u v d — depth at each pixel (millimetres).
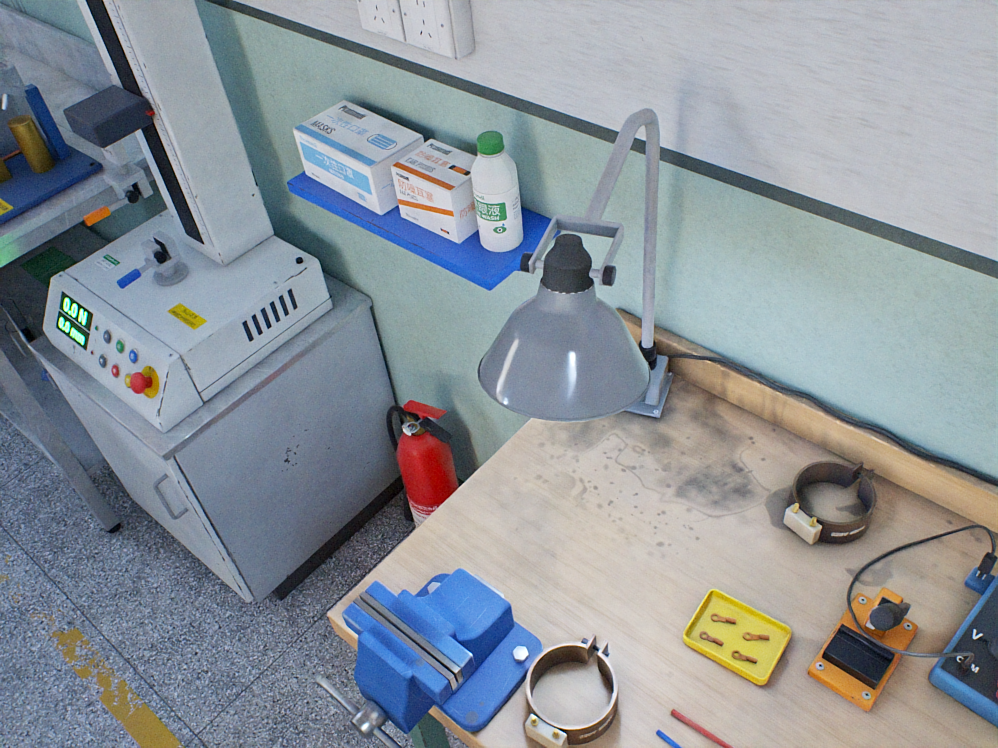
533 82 1167
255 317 1682
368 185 1328
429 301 1702
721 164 1043
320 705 1898
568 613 1051
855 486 1135
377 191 1326
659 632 1023
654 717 956
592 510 1149
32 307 2594
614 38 1037
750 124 983
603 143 1148
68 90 2136
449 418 1956
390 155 1314
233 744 1857
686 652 1003
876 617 768
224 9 1564
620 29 1023
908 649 981
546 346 759
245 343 1691
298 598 2085
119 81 1549
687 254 1167
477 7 1153
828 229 997
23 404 1923
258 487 1839
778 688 965
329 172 1393
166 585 2146
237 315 1651
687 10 950
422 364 1885
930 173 878
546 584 1081
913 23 803
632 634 1025
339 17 1360
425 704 936
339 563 2141
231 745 1856
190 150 1582
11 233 1737
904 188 906
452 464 1887
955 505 1085
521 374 770
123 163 1551
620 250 1250
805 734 929
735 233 1091
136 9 1403
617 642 1020
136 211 2515
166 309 1680
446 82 1283
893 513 1103
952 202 881
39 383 2363
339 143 1350
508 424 1788
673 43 987
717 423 1229
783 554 1078
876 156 906
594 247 1284
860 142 908
